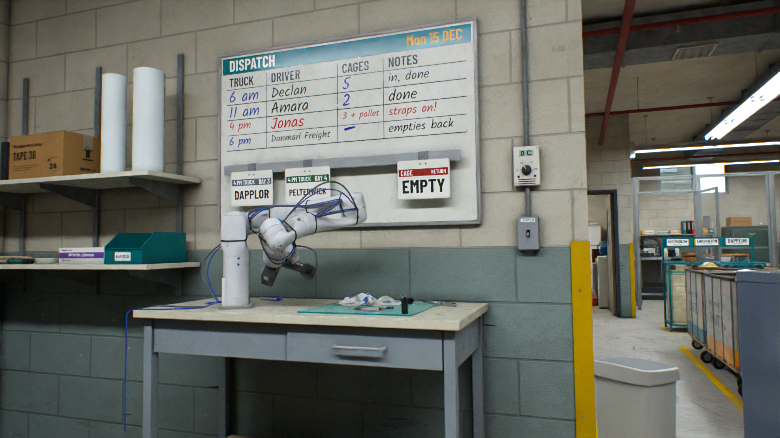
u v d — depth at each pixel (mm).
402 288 2114
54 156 2344
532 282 1953
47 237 2747
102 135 2358
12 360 2788
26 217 2802
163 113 2344
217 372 2376
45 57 2809
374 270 2155
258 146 2336
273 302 2096
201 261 2430
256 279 2332
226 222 1909
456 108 2055
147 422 1896
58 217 2728
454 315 1643
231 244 1904
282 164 2238
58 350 2688
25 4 2876
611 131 9164
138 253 2160
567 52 1949
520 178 1950
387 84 2152
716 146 9065
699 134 10743
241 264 1908
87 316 2636
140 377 2513
